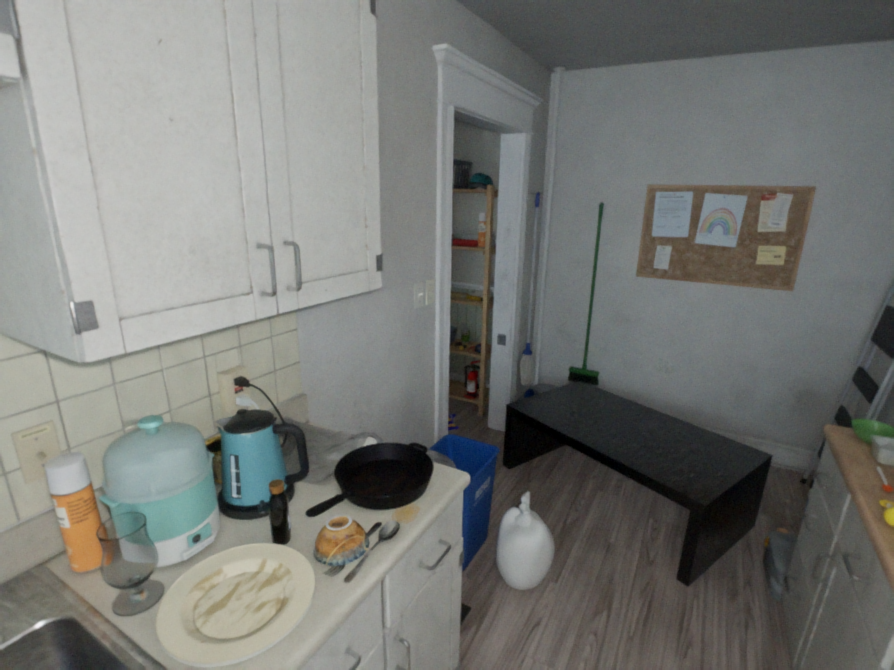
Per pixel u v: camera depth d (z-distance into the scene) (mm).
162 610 815
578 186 3238
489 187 3190
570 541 2347
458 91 2098
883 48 2334
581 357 3528
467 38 2136
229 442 1072
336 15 1003
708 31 2294
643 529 2439
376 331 1880
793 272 2744
